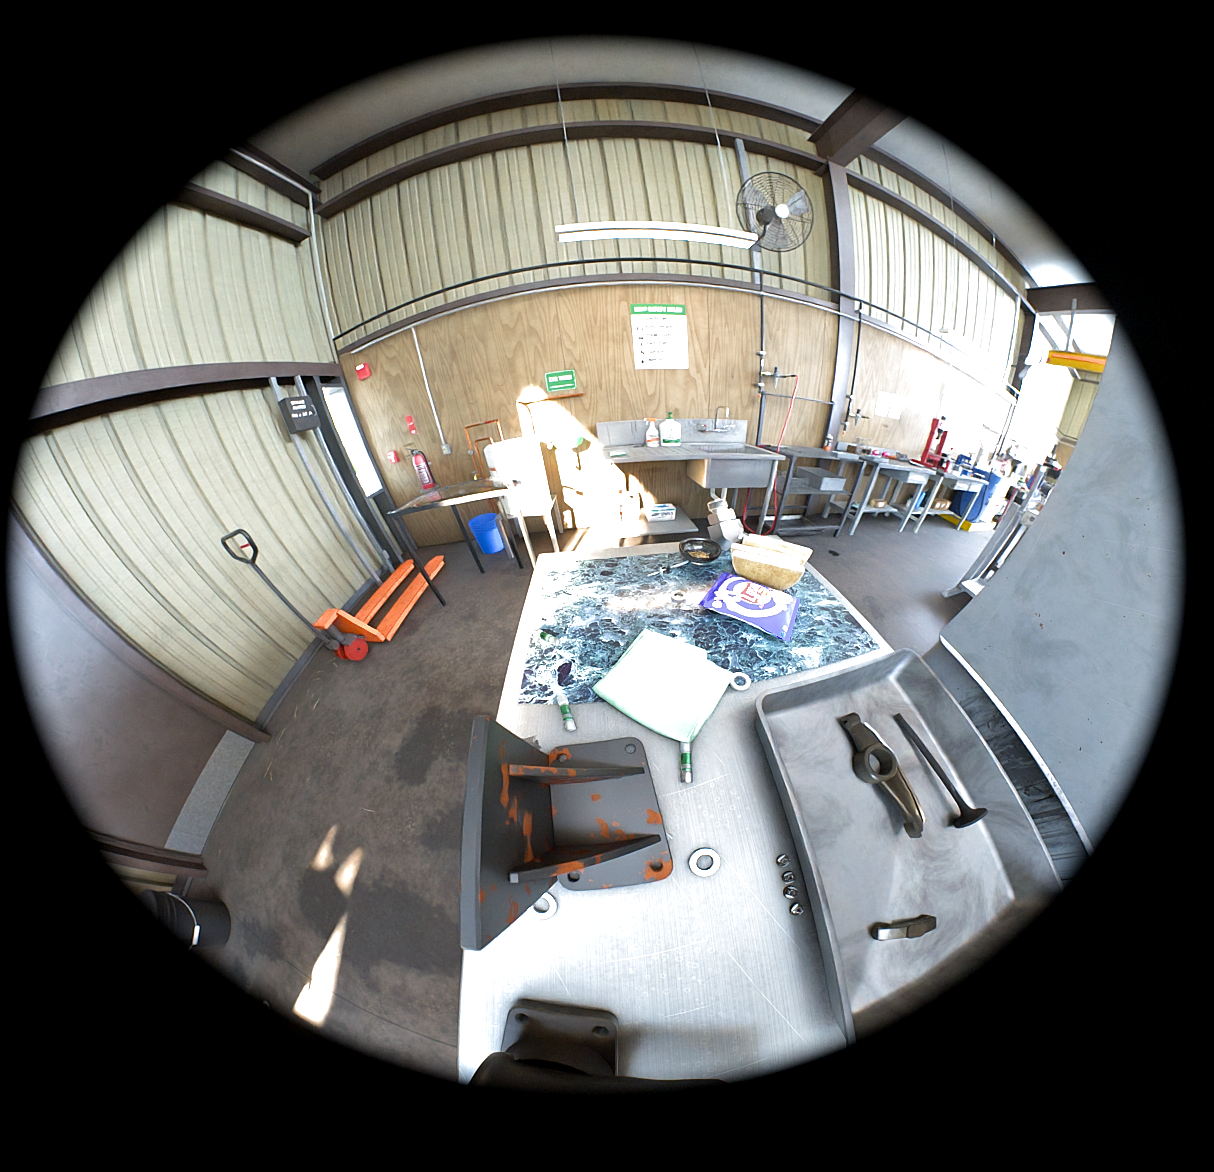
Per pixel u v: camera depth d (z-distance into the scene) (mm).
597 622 441
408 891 374
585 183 684
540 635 413
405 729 1003
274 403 1014
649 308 1389
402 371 1571
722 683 309
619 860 148
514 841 110
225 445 738
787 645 346
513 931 88
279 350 878
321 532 1641
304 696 1093
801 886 92
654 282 1212
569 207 853
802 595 430
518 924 95
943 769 119
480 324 1416
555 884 133
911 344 1139
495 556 2405
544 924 96
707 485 1814
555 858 118
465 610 1778
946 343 944
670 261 1083
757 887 106
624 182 674
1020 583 119
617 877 133
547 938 84
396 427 1893
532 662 380
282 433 1154
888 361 1342
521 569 2168
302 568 1444
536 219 927
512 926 92
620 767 233
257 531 1063
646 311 1407
